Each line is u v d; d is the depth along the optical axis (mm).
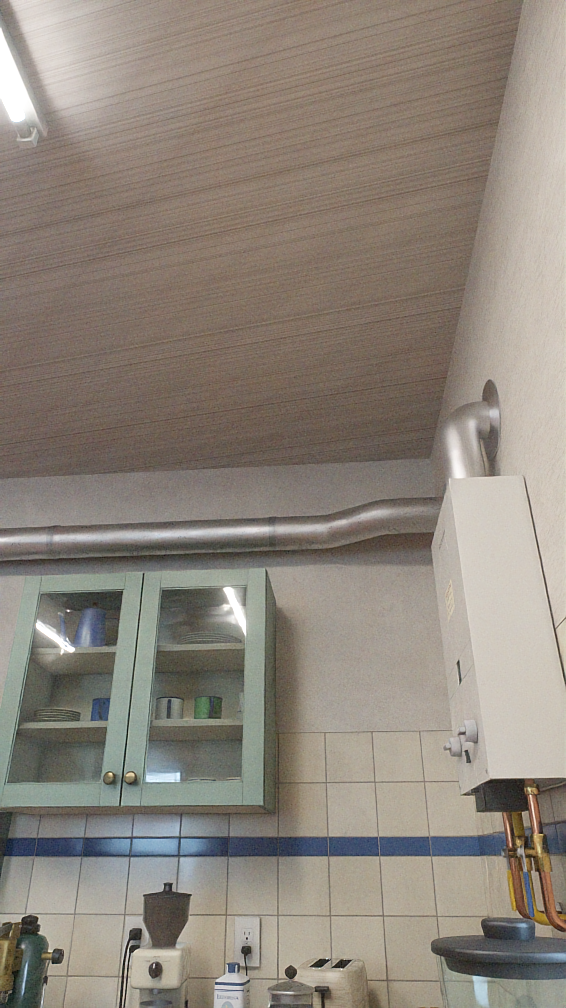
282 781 2087
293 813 2042
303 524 2313
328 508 2525
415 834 1985
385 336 1983
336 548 2444
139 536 2352
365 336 1983
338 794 2056
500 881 1695
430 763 2074
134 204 1582
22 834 2083
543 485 1212
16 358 2069
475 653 1166
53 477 2704
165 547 2353
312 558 2434
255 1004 1827
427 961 1837
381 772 2074
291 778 2089
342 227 1640
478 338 1680
